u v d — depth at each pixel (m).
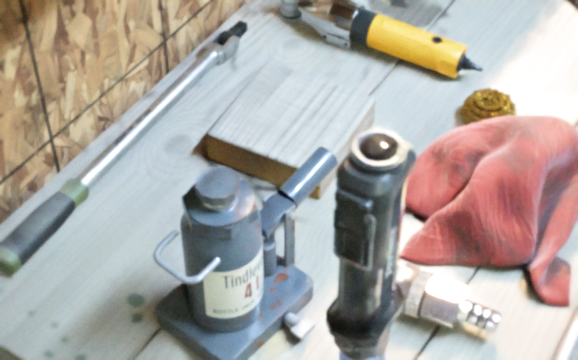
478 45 1.340
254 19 1.379
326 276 1.091
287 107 1.205
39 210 1.121
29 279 1.091
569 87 1.285
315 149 1.159
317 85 1.230
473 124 1.153
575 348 1.014
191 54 1.332
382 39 1.295
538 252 1.093
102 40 1.205
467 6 1.394
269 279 1.060
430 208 1.135
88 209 1.156
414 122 1.245
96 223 1.142
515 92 1.280
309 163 1.041
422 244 1.102
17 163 1.162
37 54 1.118
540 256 1.082
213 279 0.961
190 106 1.267
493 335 1.040
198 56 1.329
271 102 1.211
